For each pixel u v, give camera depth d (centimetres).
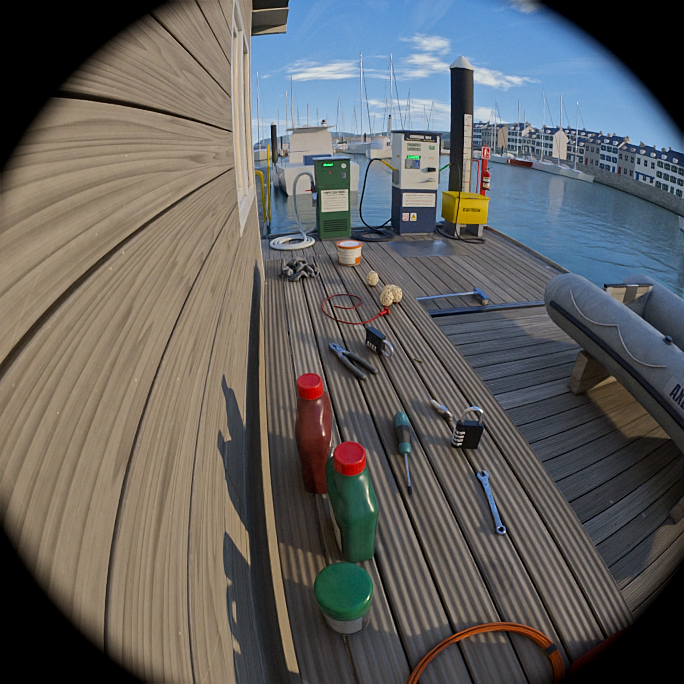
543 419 188.4
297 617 40.8
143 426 24.3
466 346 255.6
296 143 1329.8
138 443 22.7
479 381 87.6
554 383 215.8
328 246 459.1
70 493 12.4
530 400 203.2
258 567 54.8
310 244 460.4
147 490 22.2
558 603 37.9
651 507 121.5
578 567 42.6
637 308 208.7
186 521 28.5
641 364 137.1
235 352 79.4
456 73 420.8
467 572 46.3
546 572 43.5
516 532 51.4
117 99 17.9
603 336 164.3
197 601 23.7
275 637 48.7
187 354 40.4
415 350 99.8
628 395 198.8
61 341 14.2
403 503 60.9
